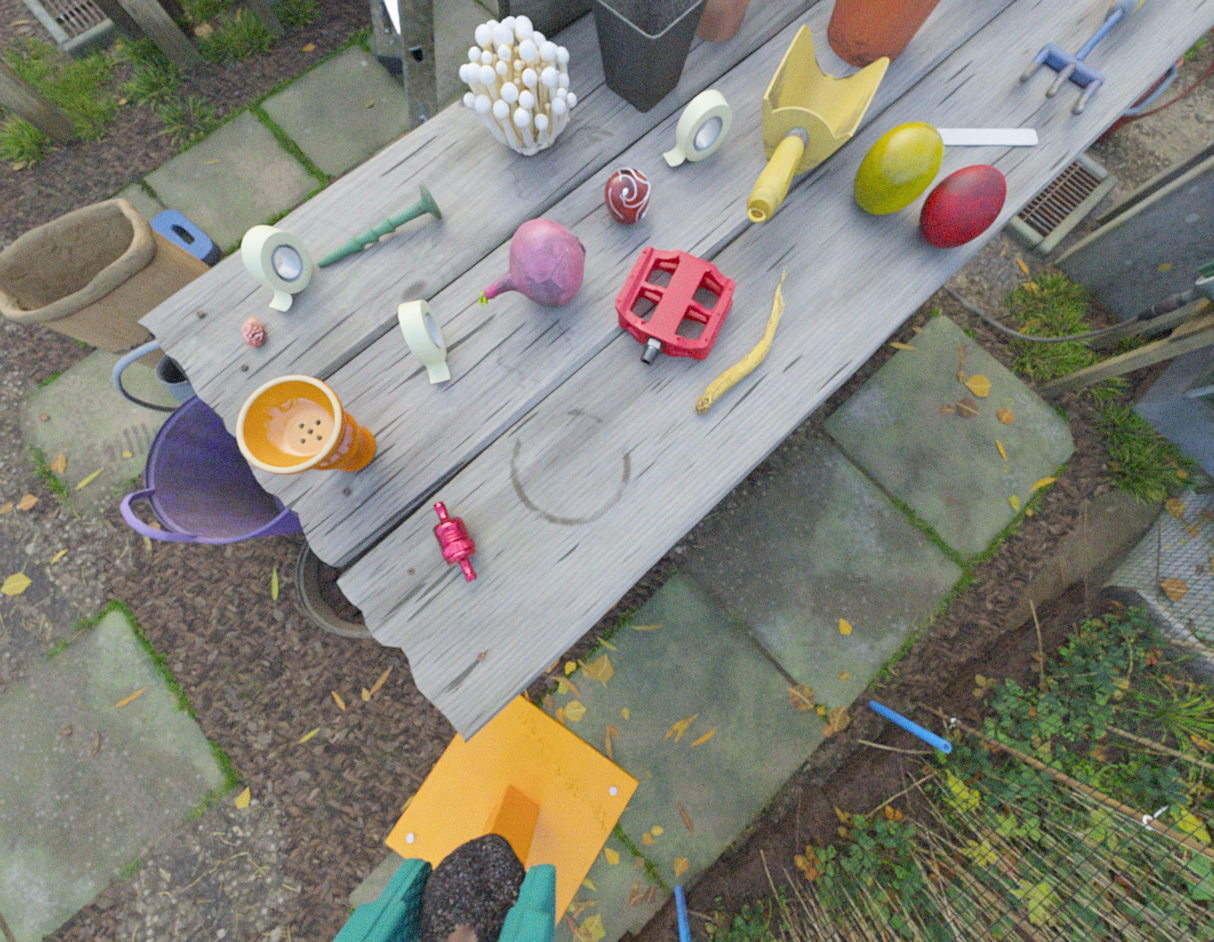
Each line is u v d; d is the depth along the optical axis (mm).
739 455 381
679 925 926
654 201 431
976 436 1246
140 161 1390
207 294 405
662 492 374
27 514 1169
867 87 404
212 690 1091
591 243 420
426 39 1119
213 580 1143
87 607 1124
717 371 397
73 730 1067
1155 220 1133
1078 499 1216
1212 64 1224
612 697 1098
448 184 432
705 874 1021
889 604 1152
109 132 1405
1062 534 1196
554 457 378
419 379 392
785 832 1006
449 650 348
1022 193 438
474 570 360
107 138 1405
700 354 386
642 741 1080
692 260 389
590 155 440
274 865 1018
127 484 1189
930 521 1197
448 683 345
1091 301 1337
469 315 404
